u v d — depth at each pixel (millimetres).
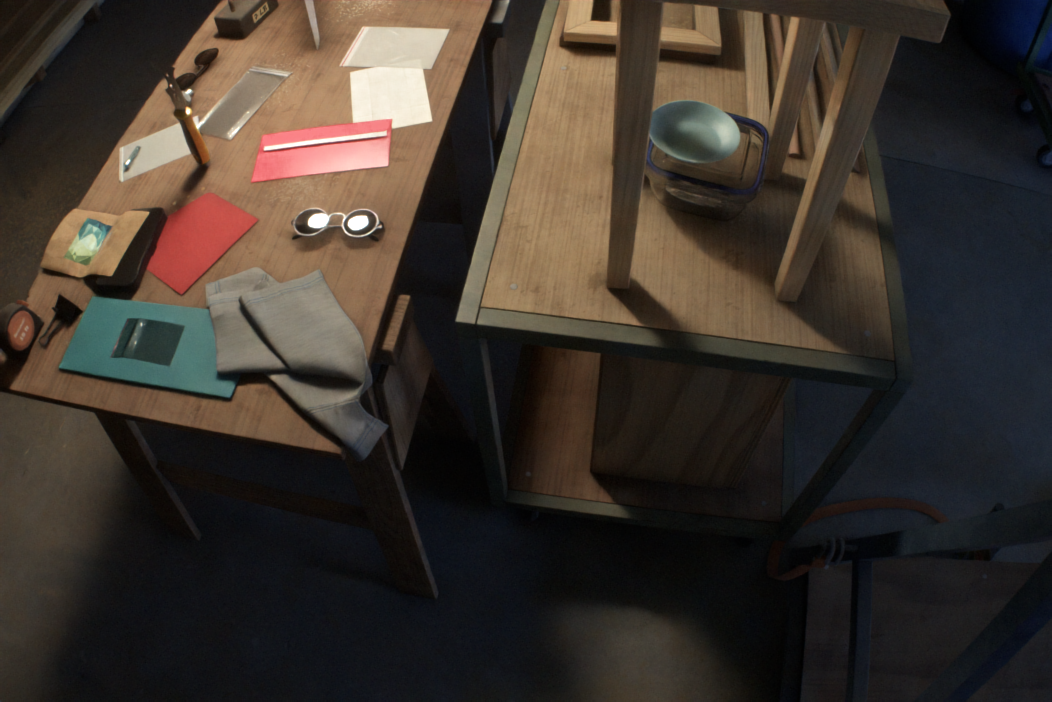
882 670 1282
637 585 1512
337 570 1544
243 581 1530
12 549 1555
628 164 744
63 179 2239
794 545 1539
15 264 2047
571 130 1076
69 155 2305
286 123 1187
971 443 1637
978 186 2086
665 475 1370
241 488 1334
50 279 1039
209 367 937
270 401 914
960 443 1639
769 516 1349
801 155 1044
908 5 507
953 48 2490
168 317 982
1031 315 1826
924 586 1363
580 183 1019
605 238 967
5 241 2106
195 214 1086
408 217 1061
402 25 1322
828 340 878
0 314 914
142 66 2553
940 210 2029
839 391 1728
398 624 1482
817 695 1269
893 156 2148
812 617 1351
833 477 1095
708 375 1063
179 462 1681
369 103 1200
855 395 1720
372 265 1019
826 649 1315
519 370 1529
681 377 1080
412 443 1696
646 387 1119
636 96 667
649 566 1532
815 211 766
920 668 1275
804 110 1099
